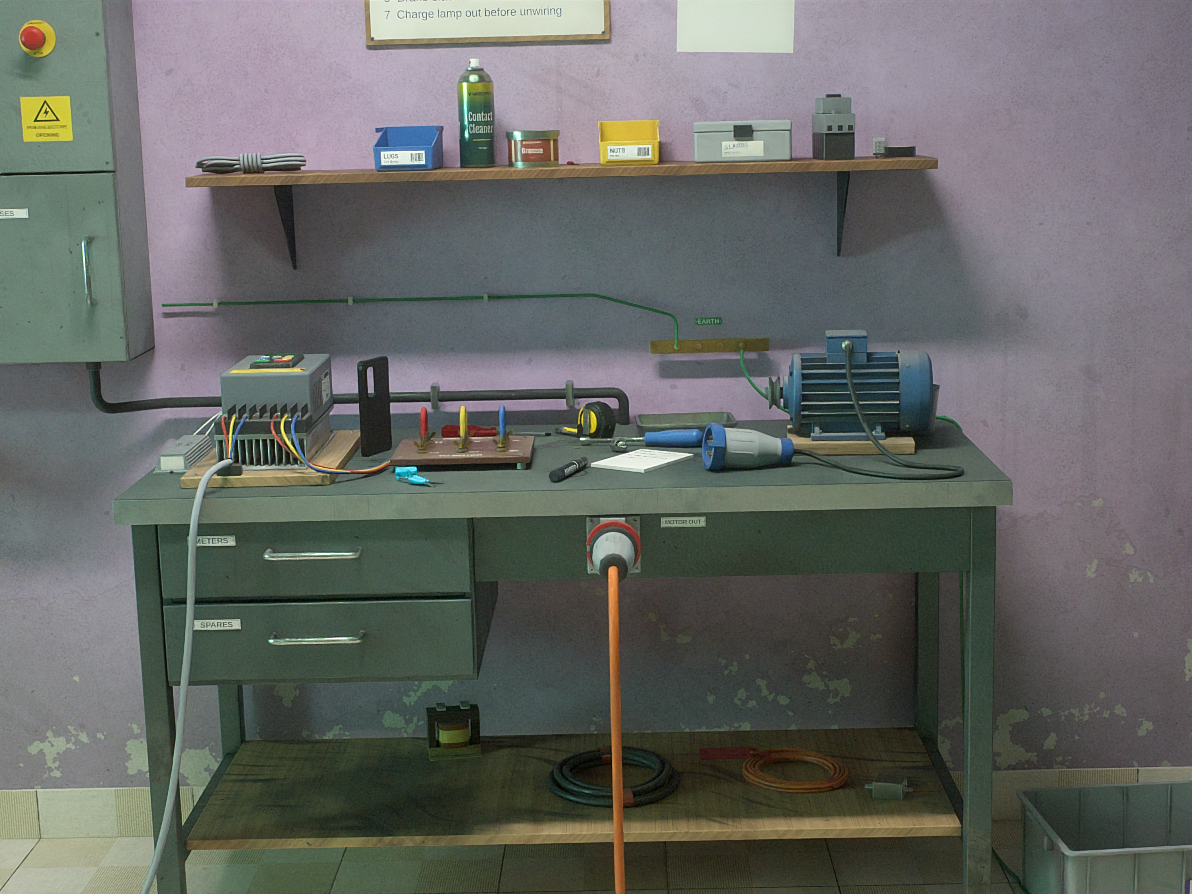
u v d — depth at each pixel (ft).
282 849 11.963
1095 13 11.231
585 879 11.386
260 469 10.124
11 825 12.224
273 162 11.060
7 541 11.903
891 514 9.801
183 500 9.743
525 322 11.610
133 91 11.270
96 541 11.897
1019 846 11.715
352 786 11.096
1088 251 11.491
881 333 11.597
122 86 11.023
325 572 9.832
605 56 11.310
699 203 11.464
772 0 11.235
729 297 11.567
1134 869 10.248
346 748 11.752
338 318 11.619
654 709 12.057
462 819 10.544
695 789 10.909
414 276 11.566
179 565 9.834
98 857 11.910
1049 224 11.463
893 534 9.820
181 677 9.833
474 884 11.355
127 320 11.018
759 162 10.824
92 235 10.871
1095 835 11.183
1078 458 11.727
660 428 11.082
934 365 11.630
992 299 11.551
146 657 9.983
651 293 11.568
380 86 11.358
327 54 11.327
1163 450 11.711
